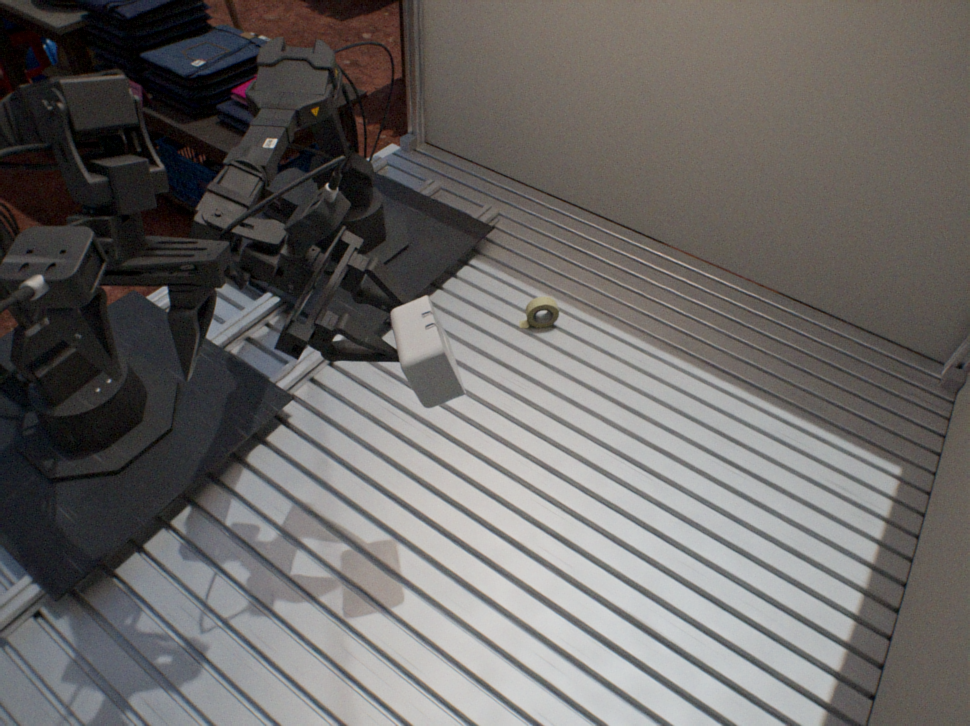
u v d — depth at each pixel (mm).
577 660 784
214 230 616
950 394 1092
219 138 2052
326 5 4281
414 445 988
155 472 887
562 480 950
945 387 1099
